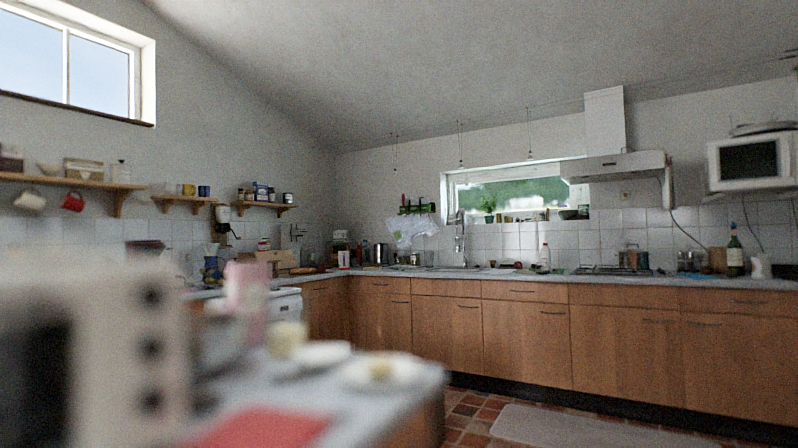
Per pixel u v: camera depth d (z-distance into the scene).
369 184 4.100
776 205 2.460
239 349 0.828
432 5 2.313
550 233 3.153
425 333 3.077
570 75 2.699
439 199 3.678
